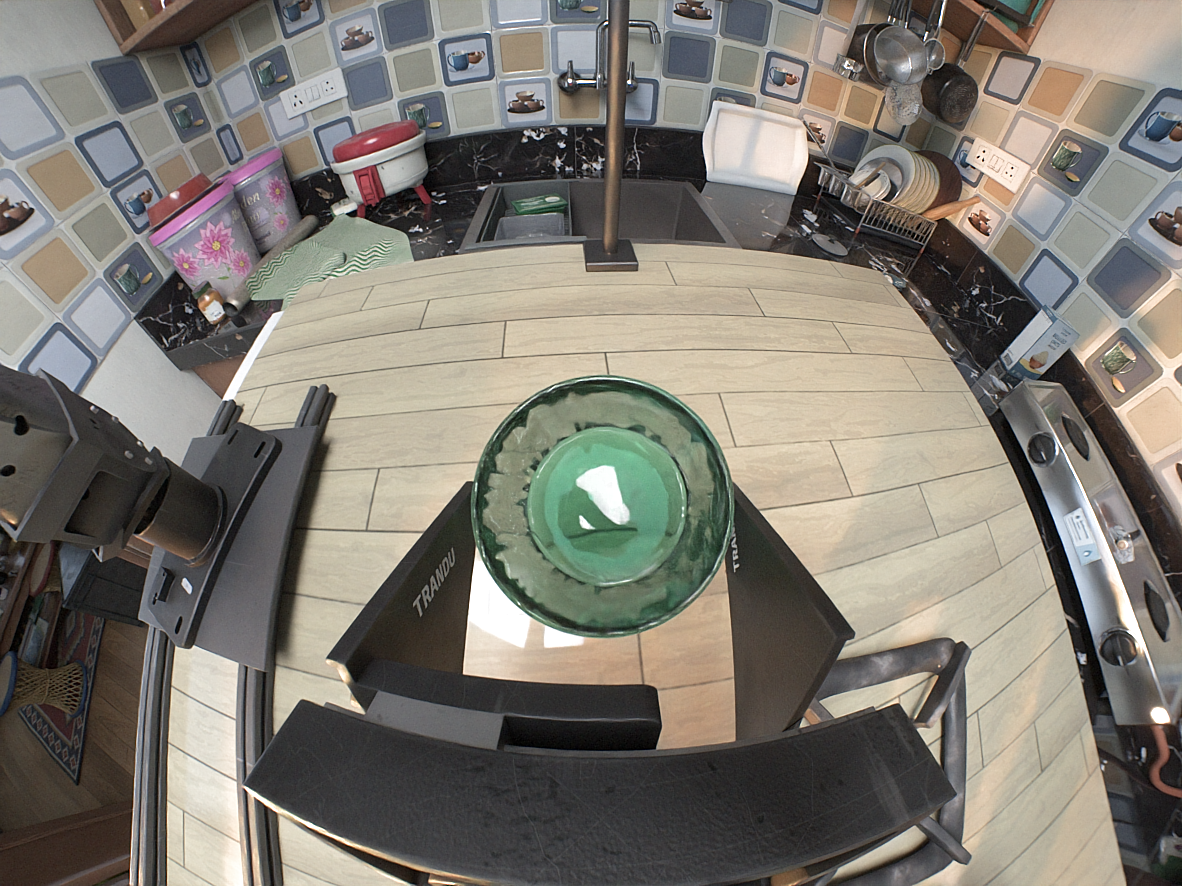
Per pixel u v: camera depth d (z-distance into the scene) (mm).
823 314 352
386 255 666
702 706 166
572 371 300
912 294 625
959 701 123
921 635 168
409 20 486
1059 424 296
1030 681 118
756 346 318
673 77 682
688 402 281
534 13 524
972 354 522
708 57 617
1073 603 215
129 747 455
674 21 537
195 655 156
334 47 489
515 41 590
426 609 77
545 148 865
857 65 388
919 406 280
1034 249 411
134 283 431
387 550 218
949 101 372
